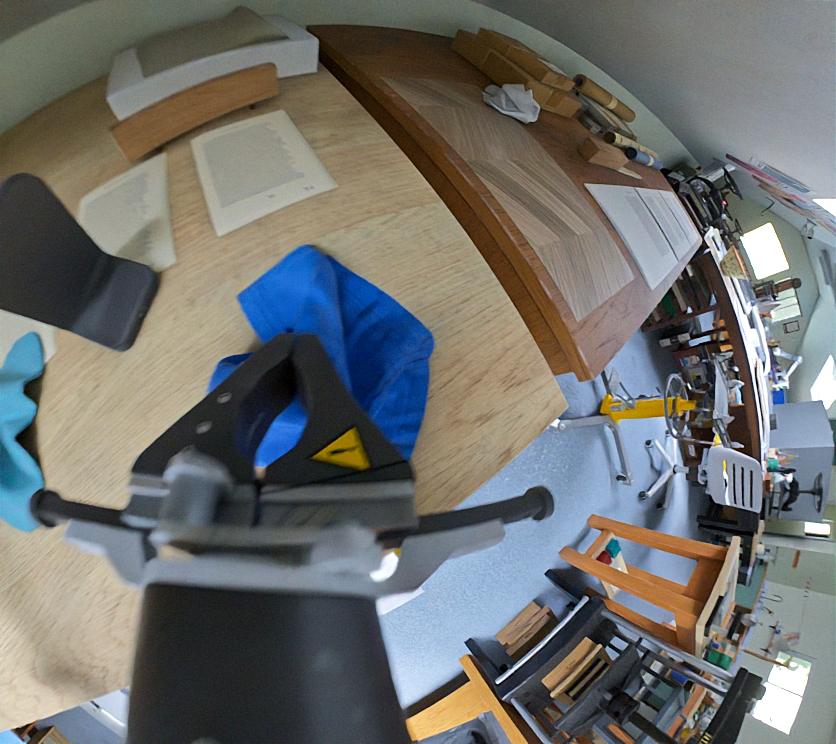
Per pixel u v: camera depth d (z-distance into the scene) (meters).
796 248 2.606
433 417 0.186
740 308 1.152
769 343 2.329
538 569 1.164
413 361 0.173
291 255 0.157
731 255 0.963
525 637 0.910
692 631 0.486
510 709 0.640
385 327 0.176
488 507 0.074
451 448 0.187
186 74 0.088
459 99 0.274
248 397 0.074
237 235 0.148
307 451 0.064
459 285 0.211
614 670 0.509
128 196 0.101
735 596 1.809
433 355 0.193
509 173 0.266
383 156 0.206
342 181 0.187
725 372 0.833
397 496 0.063
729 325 1.184
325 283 0.136
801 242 2.430
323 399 0.082
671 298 1.464
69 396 0.075
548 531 1.218
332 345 0.129
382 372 0.155
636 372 1.707
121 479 0.090
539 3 0.233
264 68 0.118
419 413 0.174
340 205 0.183
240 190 0.148
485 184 0.246
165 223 0.121
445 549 0.060
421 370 0.179
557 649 0.713
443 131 0.243
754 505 0.856
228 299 0.143
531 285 0.261
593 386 1.481
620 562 1.150
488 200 0.243
